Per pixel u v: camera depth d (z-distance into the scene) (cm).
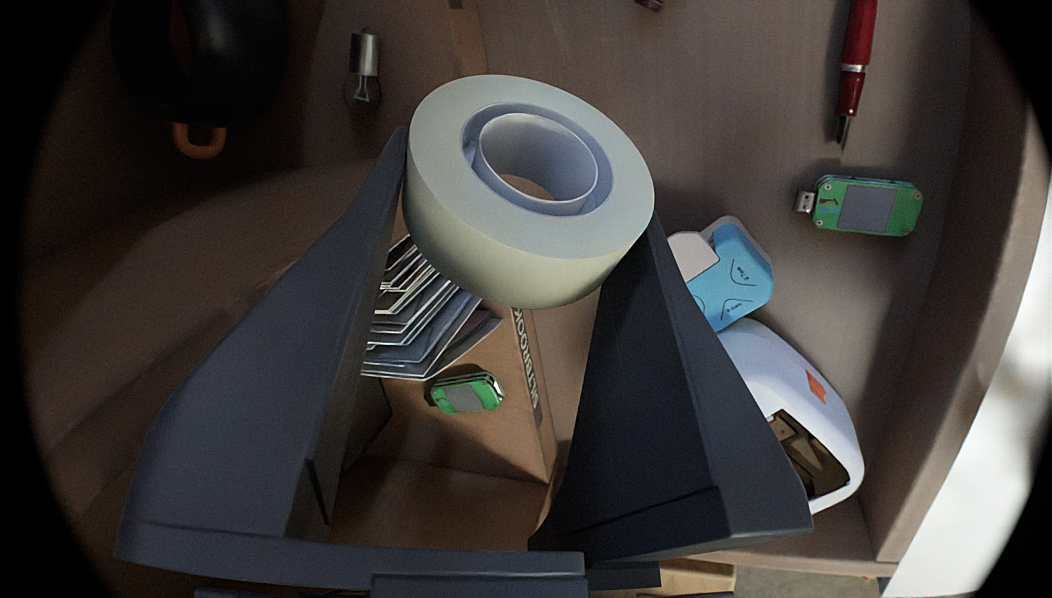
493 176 9.0
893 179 24.3
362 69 24.3
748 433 8.3
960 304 22.7
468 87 10.2
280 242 16.2
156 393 10.0
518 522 38.2
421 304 23.3
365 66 24.2
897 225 24.5
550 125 10.6
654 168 28.1
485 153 10.7
